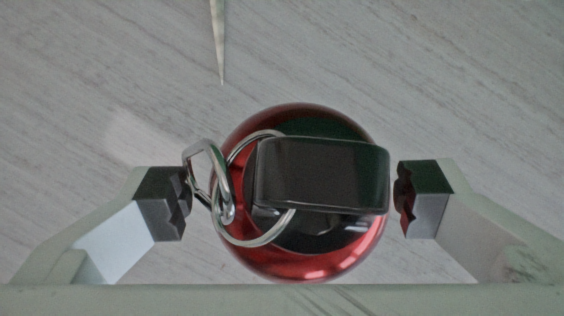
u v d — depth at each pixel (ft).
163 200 0.293
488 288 0.179
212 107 0.967
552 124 1.048
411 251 1.050
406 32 0.989
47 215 0.959
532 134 1.046
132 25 0.932
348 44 0.980
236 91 0.968
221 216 0.276
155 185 0.307
